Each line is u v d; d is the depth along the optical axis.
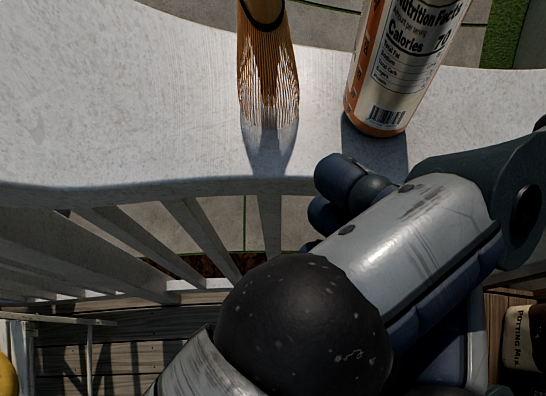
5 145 0.183
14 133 0.182
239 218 1.048
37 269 0.540
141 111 0.189
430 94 0.212
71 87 0.182
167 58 0.186
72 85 0.182
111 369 1.071
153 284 0.807
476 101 0.217
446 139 0.219
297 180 0.216
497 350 0.993
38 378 1.032
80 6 0.178
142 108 0.188
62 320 0.821
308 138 0.207
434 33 0.130
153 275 0.803
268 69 0.154
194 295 1.072
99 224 0.351
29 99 0.181
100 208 0.320
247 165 0.206
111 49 0.182
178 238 1.032
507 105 0.221
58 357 1.033
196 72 0.189
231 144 0.201
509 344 0.934
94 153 0.189
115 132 0.189
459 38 1.028
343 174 0.062
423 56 0.138
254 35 0.141
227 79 0.192
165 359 1.094
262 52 0.146
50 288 0.706
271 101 0.189
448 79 0.211
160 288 0.863
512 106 0.222
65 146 0.186
